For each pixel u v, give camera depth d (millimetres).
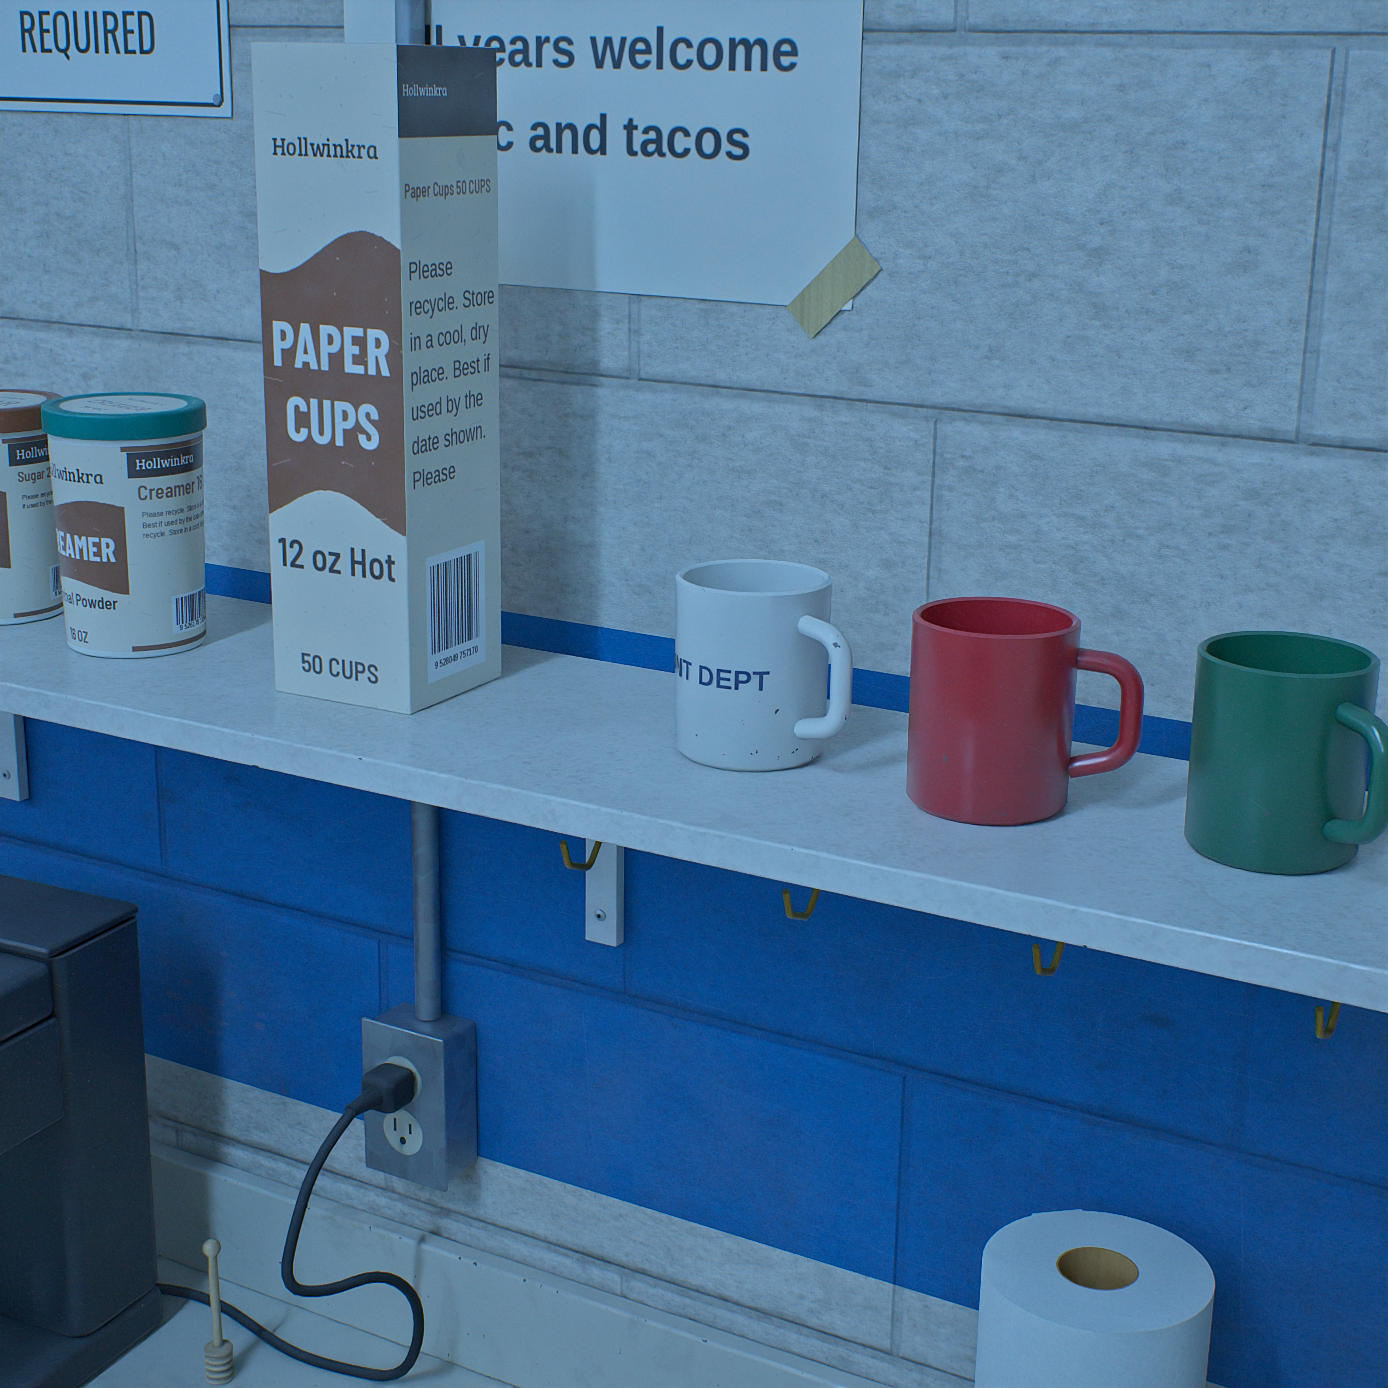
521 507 1372
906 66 1176
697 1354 1434
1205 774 992
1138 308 1143
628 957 1413
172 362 1491
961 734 1029
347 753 1136
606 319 1308
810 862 1006
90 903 1501
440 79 1142
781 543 1284
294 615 1225
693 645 1108
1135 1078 1249
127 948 1494
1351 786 978
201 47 1410
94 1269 1509
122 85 1451
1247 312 1115
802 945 1343
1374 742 940
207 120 1426
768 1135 1390
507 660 1319
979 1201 1322
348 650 1212
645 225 1278
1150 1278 1156
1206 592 1160
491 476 1242
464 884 1469
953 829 1036
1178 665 1178
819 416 1252
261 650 1332
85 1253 1498
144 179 1465
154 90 1438
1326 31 1063
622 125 1270
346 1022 1554
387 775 1123
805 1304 1407
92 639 1305
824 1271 1393
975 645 1015
